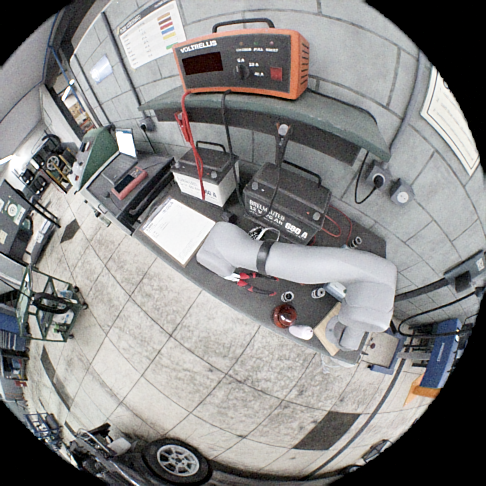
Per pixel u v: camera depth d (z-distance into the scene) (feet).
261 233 1.820
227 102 0.867
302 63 0.506
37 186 10.207
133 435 1.787
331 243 1.740
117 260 5.353
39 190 10.736
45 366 2.854
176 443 1.663
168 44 0.973
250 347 3.506
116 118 3.044
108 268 5.253
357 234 1.709
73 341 3.852
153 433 2.006
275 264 0.515
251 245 0.632
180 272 1.907
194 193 2.277
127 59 1.270
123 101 2.344
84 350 3.684
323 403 2.050
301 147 1.619
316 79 0.814
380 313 0.260
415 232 1.022
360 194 1.502
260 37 0.398
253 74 0.670
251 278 1.736
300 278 0.444
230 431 2.109
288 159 1.897
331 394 2.147
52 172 9.167
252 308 1.581
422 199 0.719
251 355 3.391
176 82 1.590
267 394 2.705
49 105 3.083
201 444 1.804
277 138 0.888
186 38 0.869
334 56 0.483
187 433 2.110
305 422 1.807
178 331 3.963
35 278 5.805
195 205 2.331
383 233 1.566
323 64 0.628
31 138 7.181
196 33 0.783
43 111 4.517
